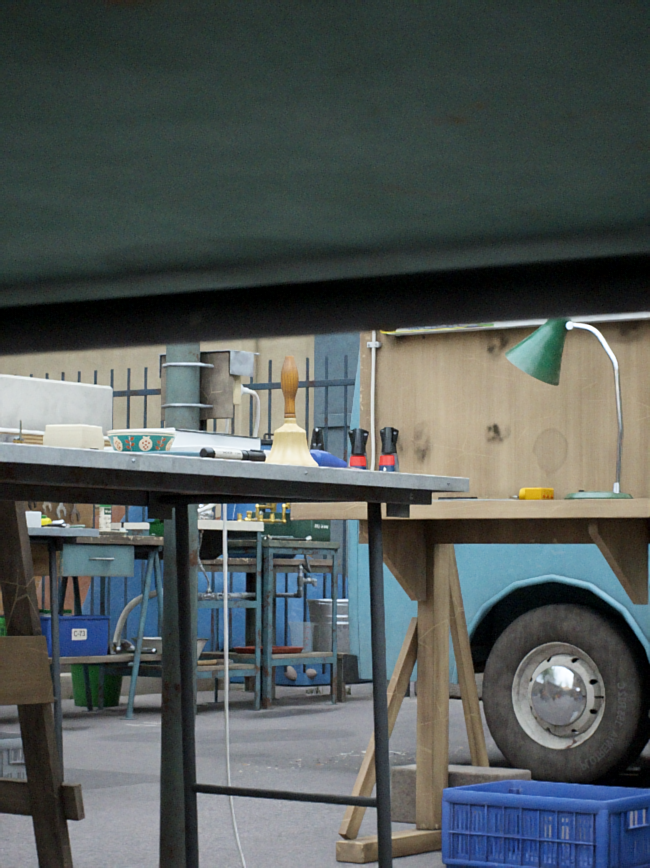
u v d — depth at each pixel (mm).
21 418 3664
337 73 400
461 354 5120
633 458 4849
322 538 10741
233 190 524
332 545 10739
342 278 634
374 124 445
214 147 471
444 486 3360
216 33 371
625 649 6502
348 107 429
